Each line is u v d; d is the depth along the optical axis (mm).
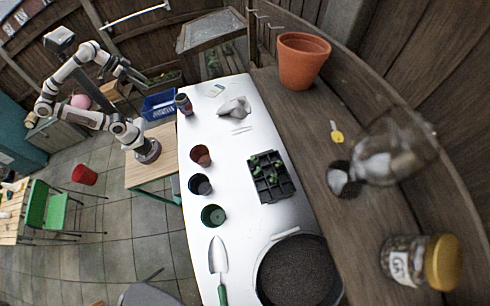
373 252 163
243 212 564
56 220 782
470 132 118
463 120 127
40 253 854
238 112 742
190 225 535
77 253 990
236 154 691
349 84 265
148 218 1284
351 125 276
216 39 769
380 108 213
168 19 1401
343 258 164
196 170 652
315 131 268
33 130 1183
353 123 278
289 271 348
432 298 107
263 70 364
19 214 528
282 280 341
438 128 171
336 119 283
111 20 1133
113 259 1037
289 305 301
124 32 1324
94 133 1840
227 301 398
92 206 1293
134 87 1859
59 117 336
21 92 986
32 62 867
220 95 891
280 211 565
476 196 112
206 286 423
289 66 270
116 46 1405
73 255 967
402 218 182
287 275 344
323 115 288
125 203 1343
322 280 332
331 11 265
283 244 390
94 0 860
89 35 1122
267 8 471
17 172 1289
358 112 265
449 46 114
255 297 407
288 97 312
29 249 822
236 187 615
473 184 119
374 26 225
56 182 1393
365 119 252
